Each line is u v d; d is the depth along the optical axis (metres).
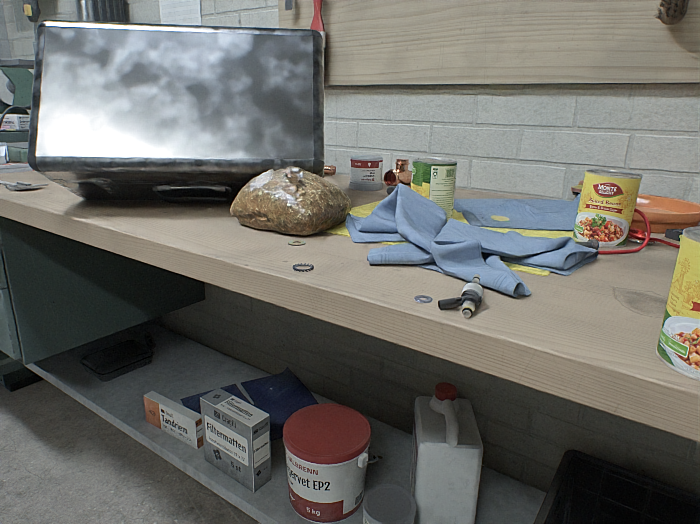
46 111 0.788
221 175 0.830
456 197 1.087
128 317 1.545
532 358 0.414
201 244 0.683
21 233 1.251
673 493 0.951
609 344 0.416
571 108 1.029
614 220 0.698
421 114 1.224
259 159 0.807
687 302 0.363
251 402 1.563
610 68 0.956
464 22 1.094
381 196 1.079
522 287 0.511
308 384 1.692
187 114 0.808
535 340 0.420
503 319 0.461
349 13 1.252
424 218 0.723
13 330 1.283
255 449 1.171
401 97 1.245
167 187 0.886
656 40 0.904
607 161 1.013
